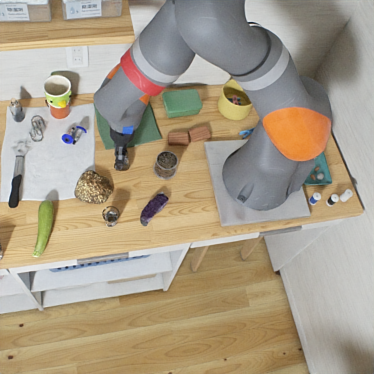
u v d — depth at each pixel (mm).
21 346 1855
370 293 1489
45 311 1942
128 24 1047
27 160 1341
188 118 1514
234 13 761
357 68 1414
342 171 1514
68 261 1326
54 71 1367
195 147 1462
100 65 1389
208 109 1546
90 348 1900
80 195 1287
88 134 1419
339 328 1712
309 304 1946
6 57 1265
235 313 2077
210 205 1369
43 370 1825
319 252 1812
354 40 1408
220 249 2220
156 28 896
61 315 1946
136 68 962
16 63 1297
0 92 1396
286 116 976
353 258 1571
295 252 1951
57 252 1223
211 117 1532
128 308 2010
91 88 1483
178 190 1376
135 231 1290
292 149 1032
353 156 1503
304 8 1337
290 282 2118
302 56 1558
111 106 1054
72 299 1931
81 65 1361
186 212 1345
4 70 1311
